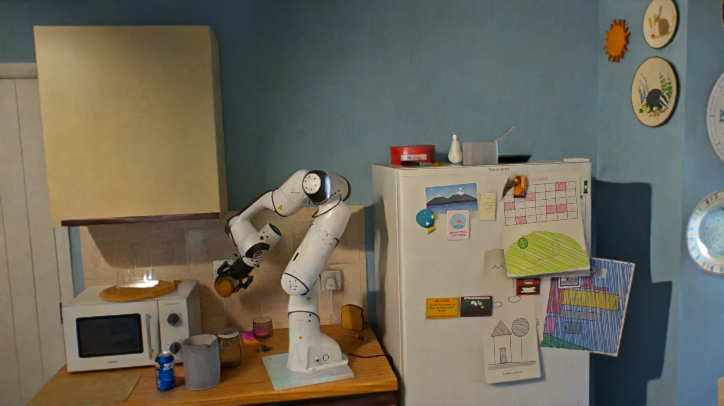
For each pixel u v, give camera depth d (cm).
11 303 231.6
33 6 221.4
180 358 208.7
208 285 241.6
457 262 193.2
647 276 230.6
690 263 211.5
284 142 241.0
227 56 234.1
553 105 257.2
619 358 253.0
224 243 240.8
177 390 188.0
